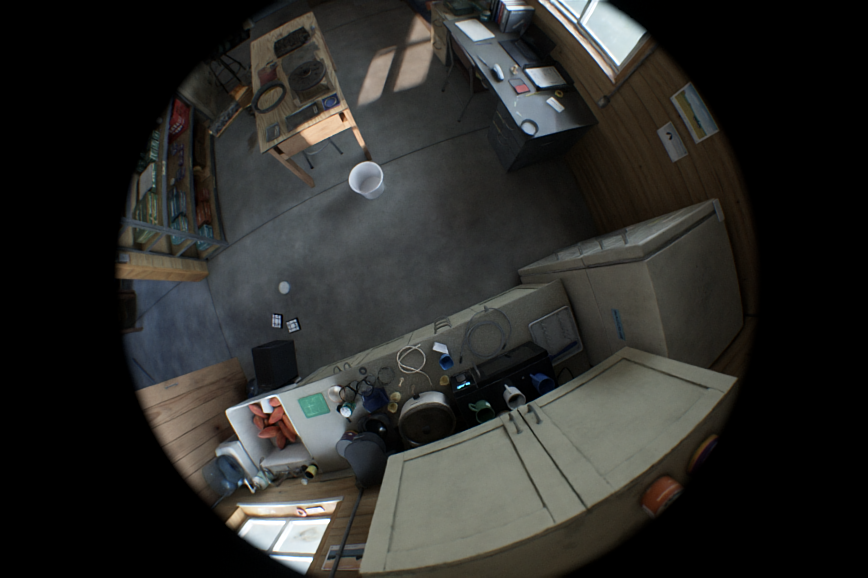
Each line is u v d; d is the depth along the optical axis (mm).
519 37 1749
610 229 2245
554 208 2463
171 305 2357
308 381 1797
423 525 547
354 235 2423
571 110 1730
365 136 2453
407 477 815
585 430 685
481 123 2477
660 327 823
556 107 1726
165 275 1761
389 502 680
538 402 979
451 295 2422
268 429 1649
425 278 2422
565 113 1727
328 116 1544
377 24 2508
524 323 1515
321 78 1431
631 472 423
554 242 2452
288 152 1732
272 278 2397
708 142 886
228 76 2459
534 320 1516
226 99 2447
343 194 2432
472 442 911
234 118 2194
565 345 1510
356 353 2392
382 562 417
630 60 1082
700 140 934
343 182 2436
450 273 2427
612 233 1004
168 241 1816
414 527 546
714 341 817
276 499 1202
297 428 1470
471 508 566
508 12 1484
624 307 1040
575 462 567
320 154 2441
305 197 2425
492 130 2191
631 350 963
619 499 395
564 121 1725
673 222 850
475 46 1736
